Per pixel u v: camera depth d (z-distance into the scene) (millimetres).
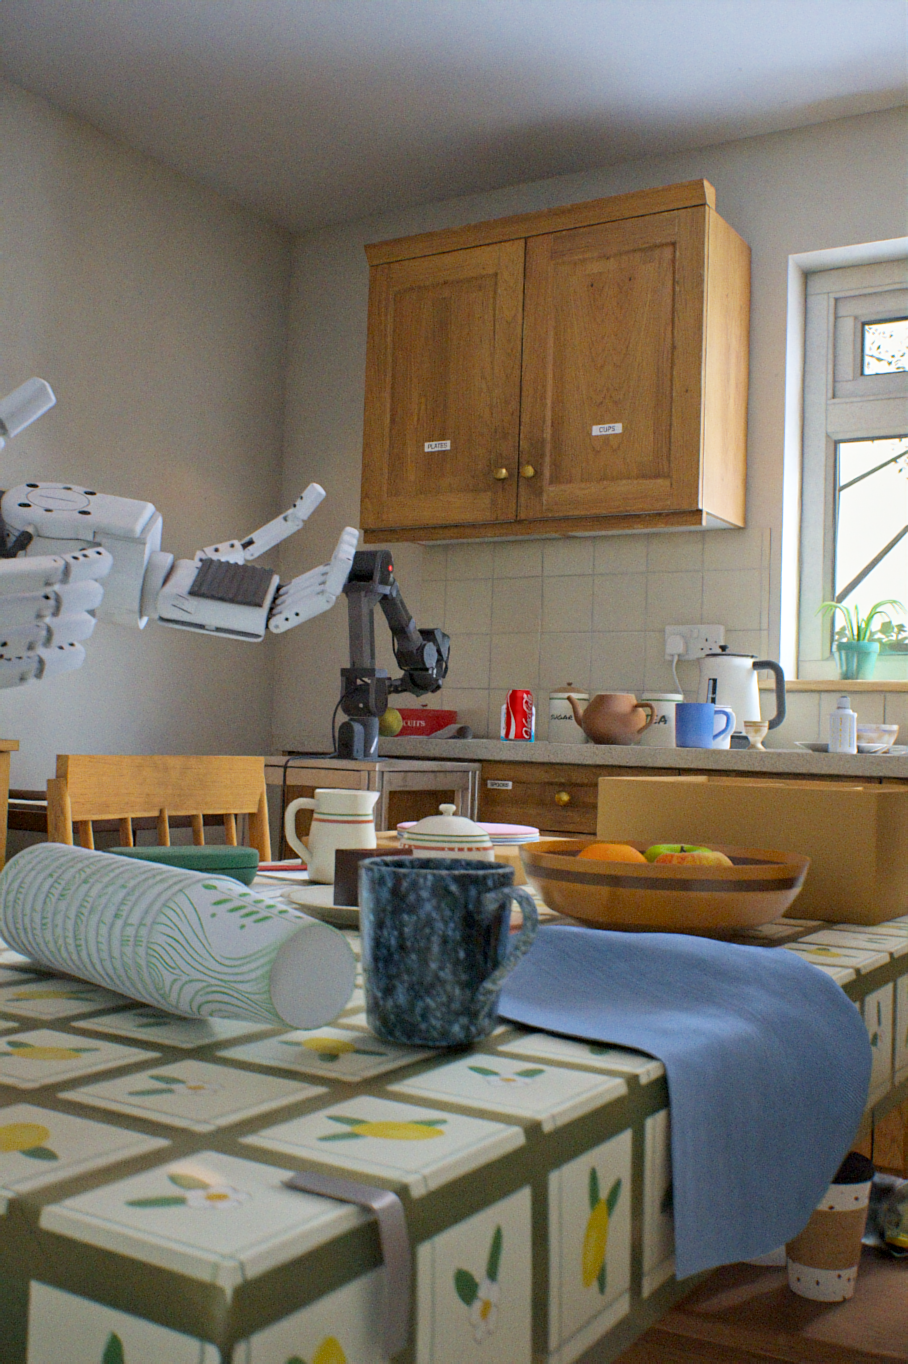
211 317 3810
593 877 1064
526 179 3669
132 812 1661
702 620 3346
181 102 3281
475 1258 520
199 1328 416
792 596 3323
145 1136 534
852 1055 820
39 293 3280
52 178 3311
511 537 3580
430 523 3412
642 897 1051
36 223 3270
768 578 3263
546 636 3572
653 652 3410
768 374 3301
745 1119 755
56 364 3328
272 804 4032
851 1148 2505
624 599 3460
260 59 3058
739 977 843
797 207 3285
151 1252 422
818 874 1292
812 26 2832
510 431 3305
